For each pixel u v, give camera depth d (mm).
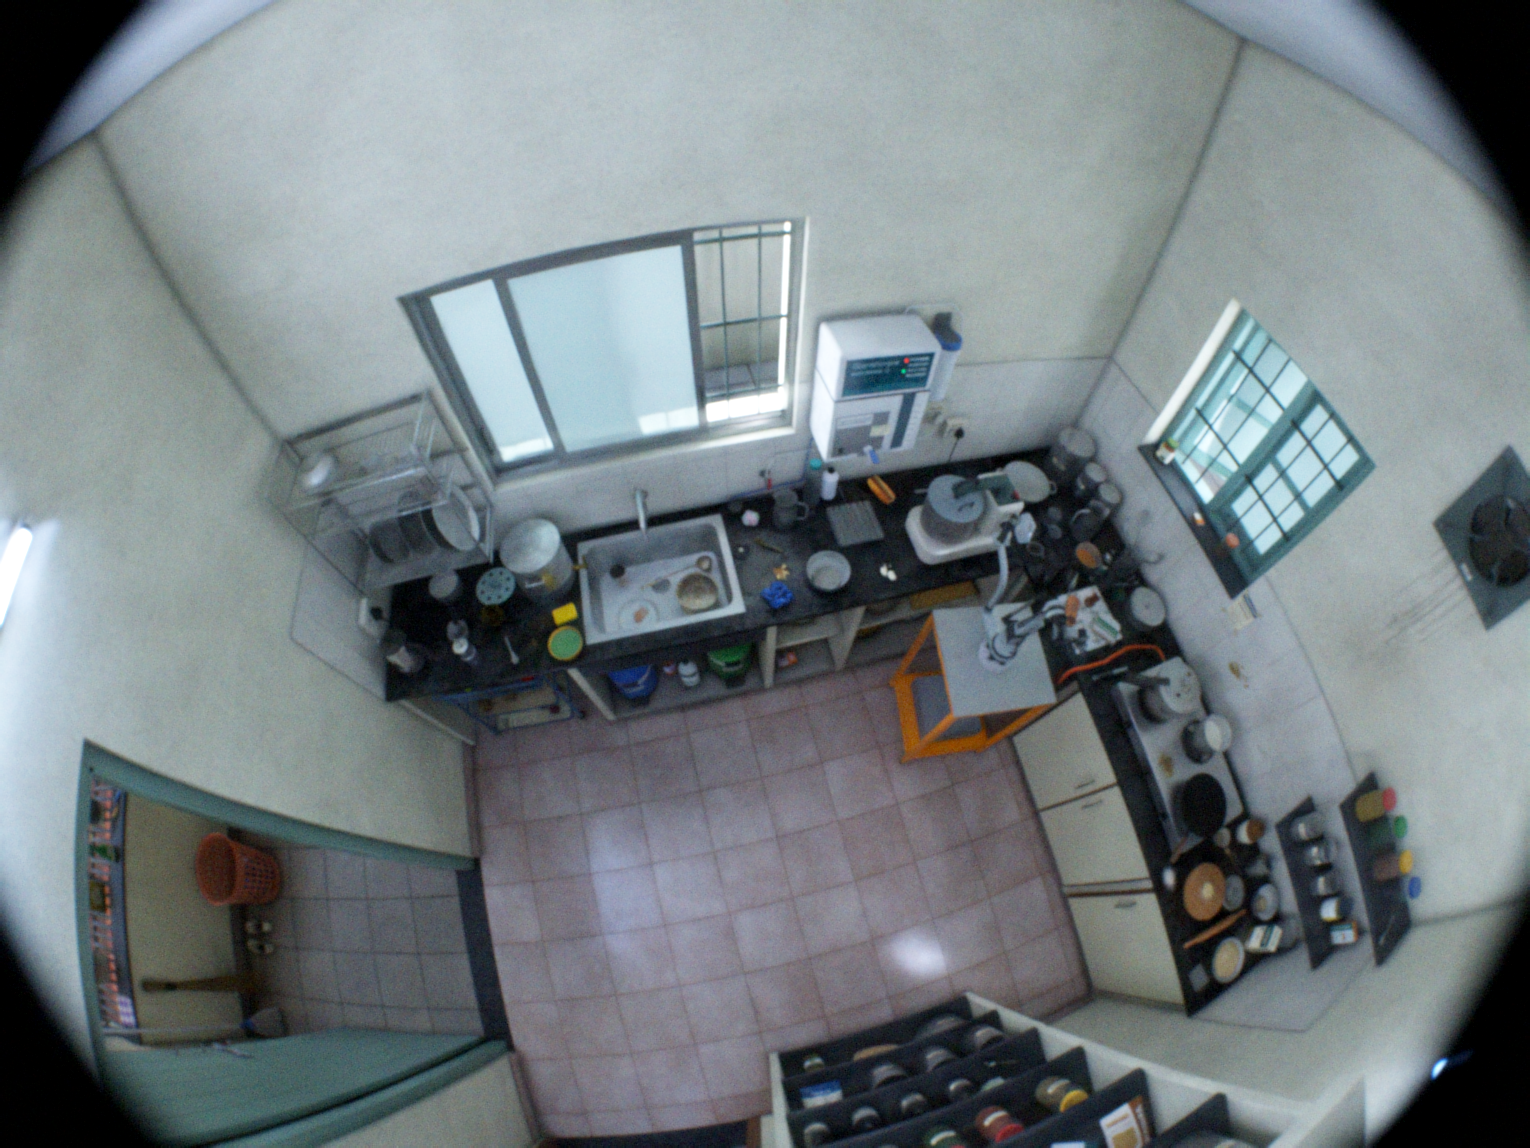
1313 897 1139
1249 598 1650
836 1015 2043
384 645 1851
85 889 423
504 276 1364
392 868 2296
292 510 1528
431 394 1570
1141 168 1328
